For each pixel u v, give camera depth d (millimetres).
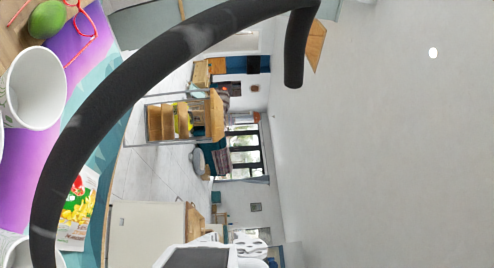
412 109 1216
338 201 2651
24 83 116
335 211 2738
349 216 2304
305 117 4023
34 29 110
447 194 859
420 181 1146
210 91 1752
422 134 1128
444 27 714
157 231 1267
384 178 1630
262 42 6476
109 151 363
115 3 1165
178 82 3780
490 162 525
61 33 186
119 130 409
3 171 99
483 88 540
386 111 1561
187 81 4454
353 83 2092
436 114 968
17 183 121
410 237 1174
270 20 5736
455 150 810
